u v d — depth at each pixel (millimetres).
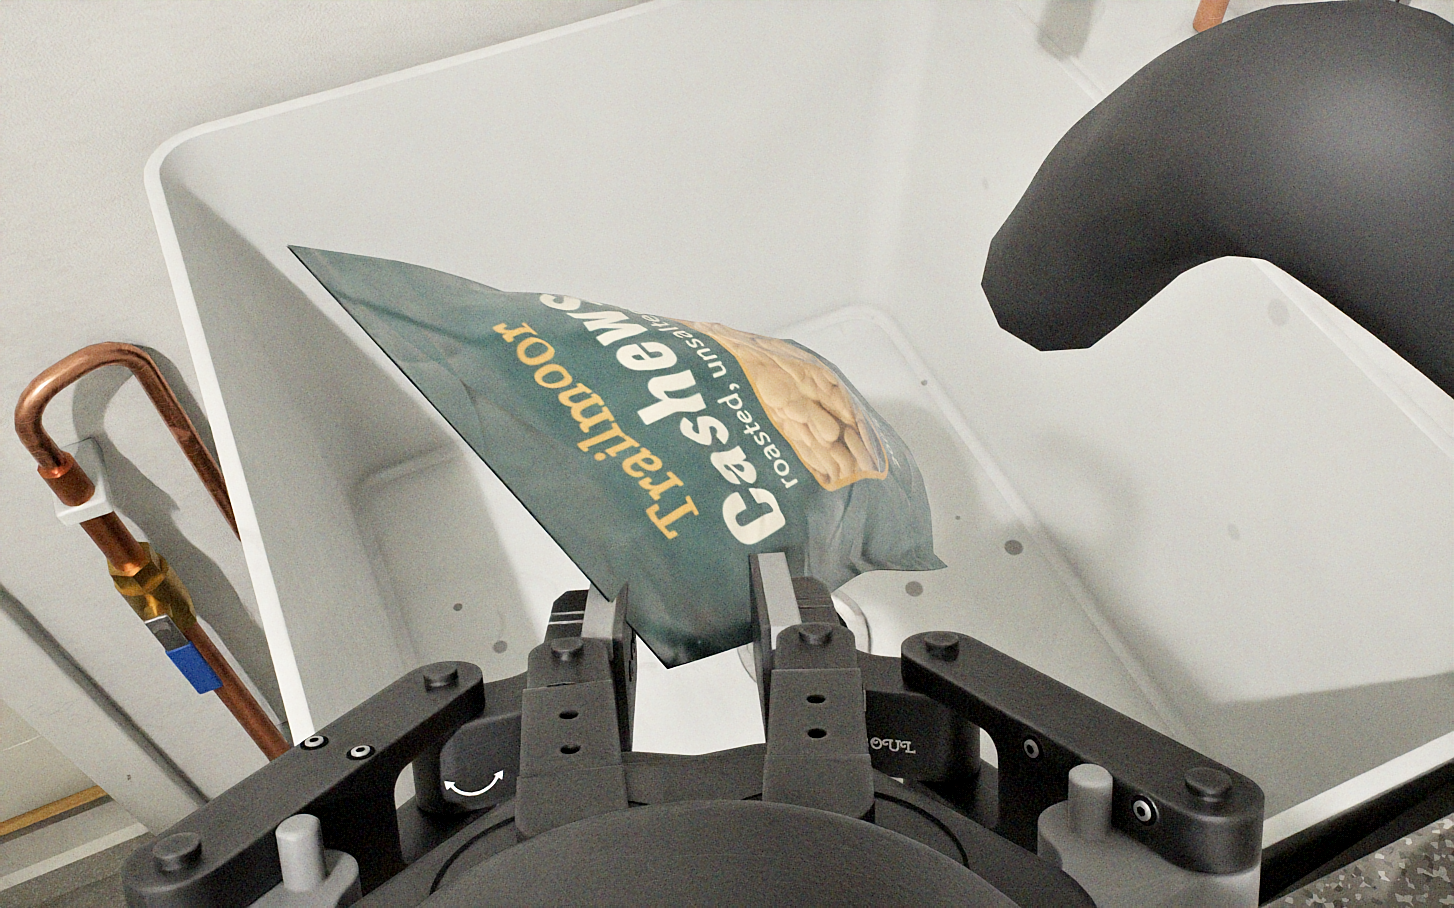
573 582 876
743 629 236
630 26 751
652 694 825
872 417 345
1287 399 625
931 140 864
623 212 850
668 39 768
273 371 793
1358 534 610
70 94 680
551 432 252
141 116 705
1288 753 713
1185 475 719
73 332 794
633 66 771
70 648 1021
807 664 184
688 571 240
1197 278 658
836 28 814
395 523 908
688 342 290
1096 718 165
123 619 1020
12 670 981
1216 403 675
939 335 941
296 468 719
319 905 147
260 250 757
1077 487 829
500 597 870
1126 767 153
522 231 827
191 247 678
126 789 1172
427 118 739
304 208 749
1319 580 645
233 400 608
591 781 141
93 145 707
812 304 997
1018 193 786
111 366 825
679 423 269
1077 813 152
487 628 856
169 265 631
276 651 503
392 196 767
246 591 1057
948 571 875
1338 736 670
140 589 908
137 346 822
